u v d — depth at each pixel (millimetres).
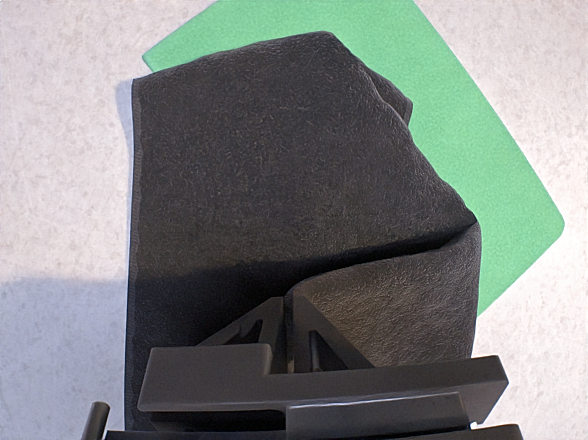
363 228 185
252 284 184
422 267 166
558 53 208
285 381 89
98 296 183
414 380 86
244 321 126
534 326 209
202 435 88
